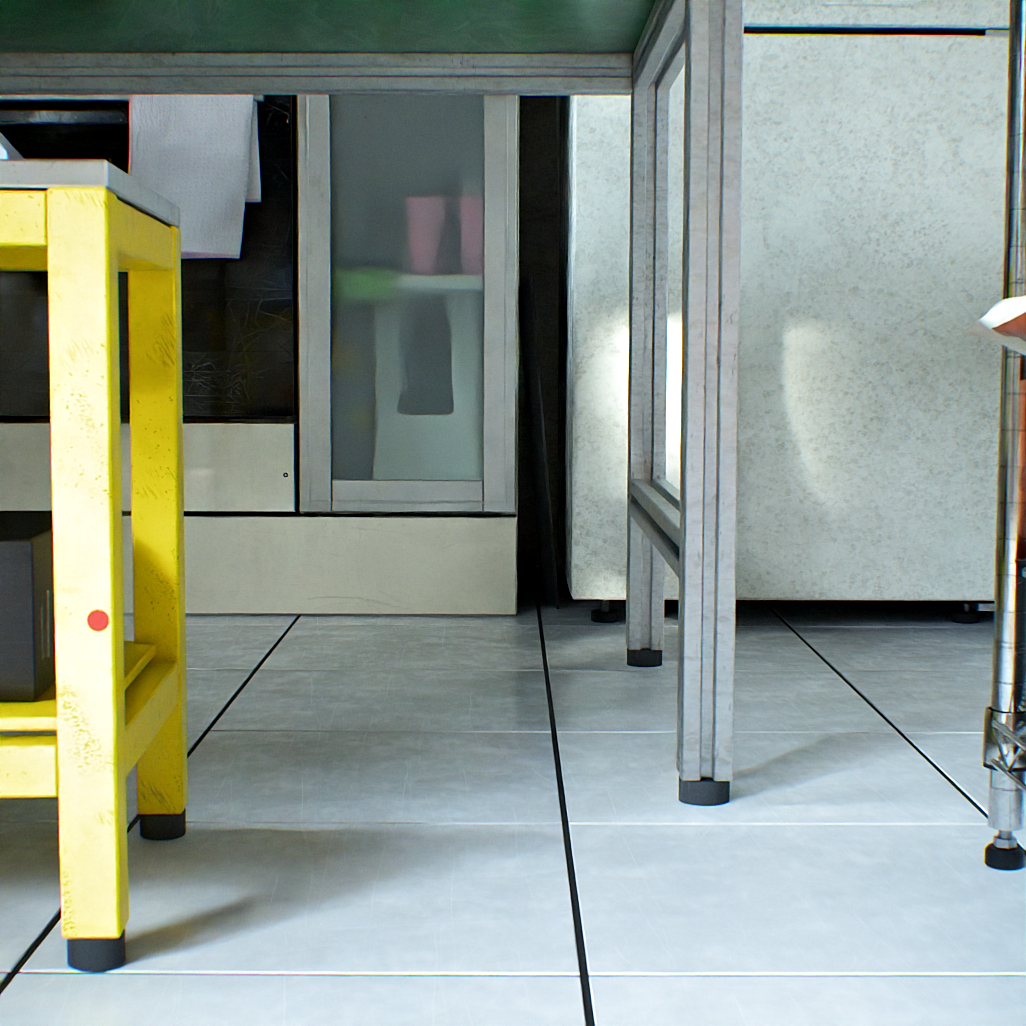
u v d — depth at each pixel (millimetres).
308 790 1470
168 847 1297
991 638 2279
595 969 1042
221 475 2454
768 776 1525
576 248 2268
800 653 2161
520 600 2623
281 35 1894
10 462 2452
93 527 1008
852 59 2247
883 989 1009
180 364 1306
